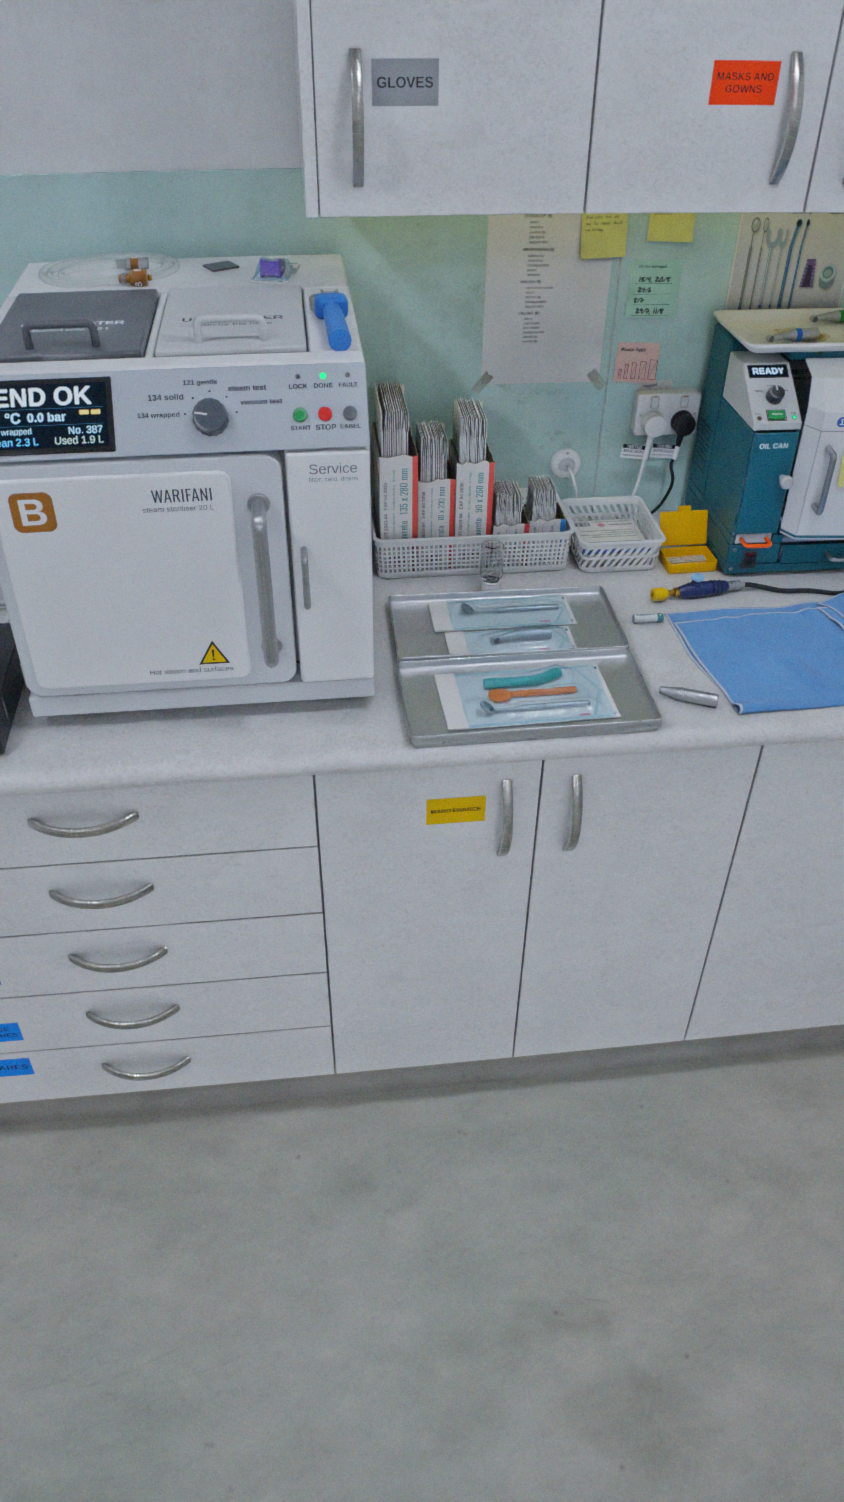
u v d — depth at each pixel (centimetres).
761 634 173.7
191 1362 170.4
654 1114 206.4
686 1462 159.9
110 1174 195.4
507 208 140.6
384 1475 158.3
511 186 139.0
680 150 138.5
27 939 166.5
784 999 199.7
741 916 183.1
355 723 154.9
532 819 163.0
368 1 124.4
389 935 175.6
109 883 161.1
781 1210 191.3
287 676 151.1
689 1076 213.0
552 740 152.6
